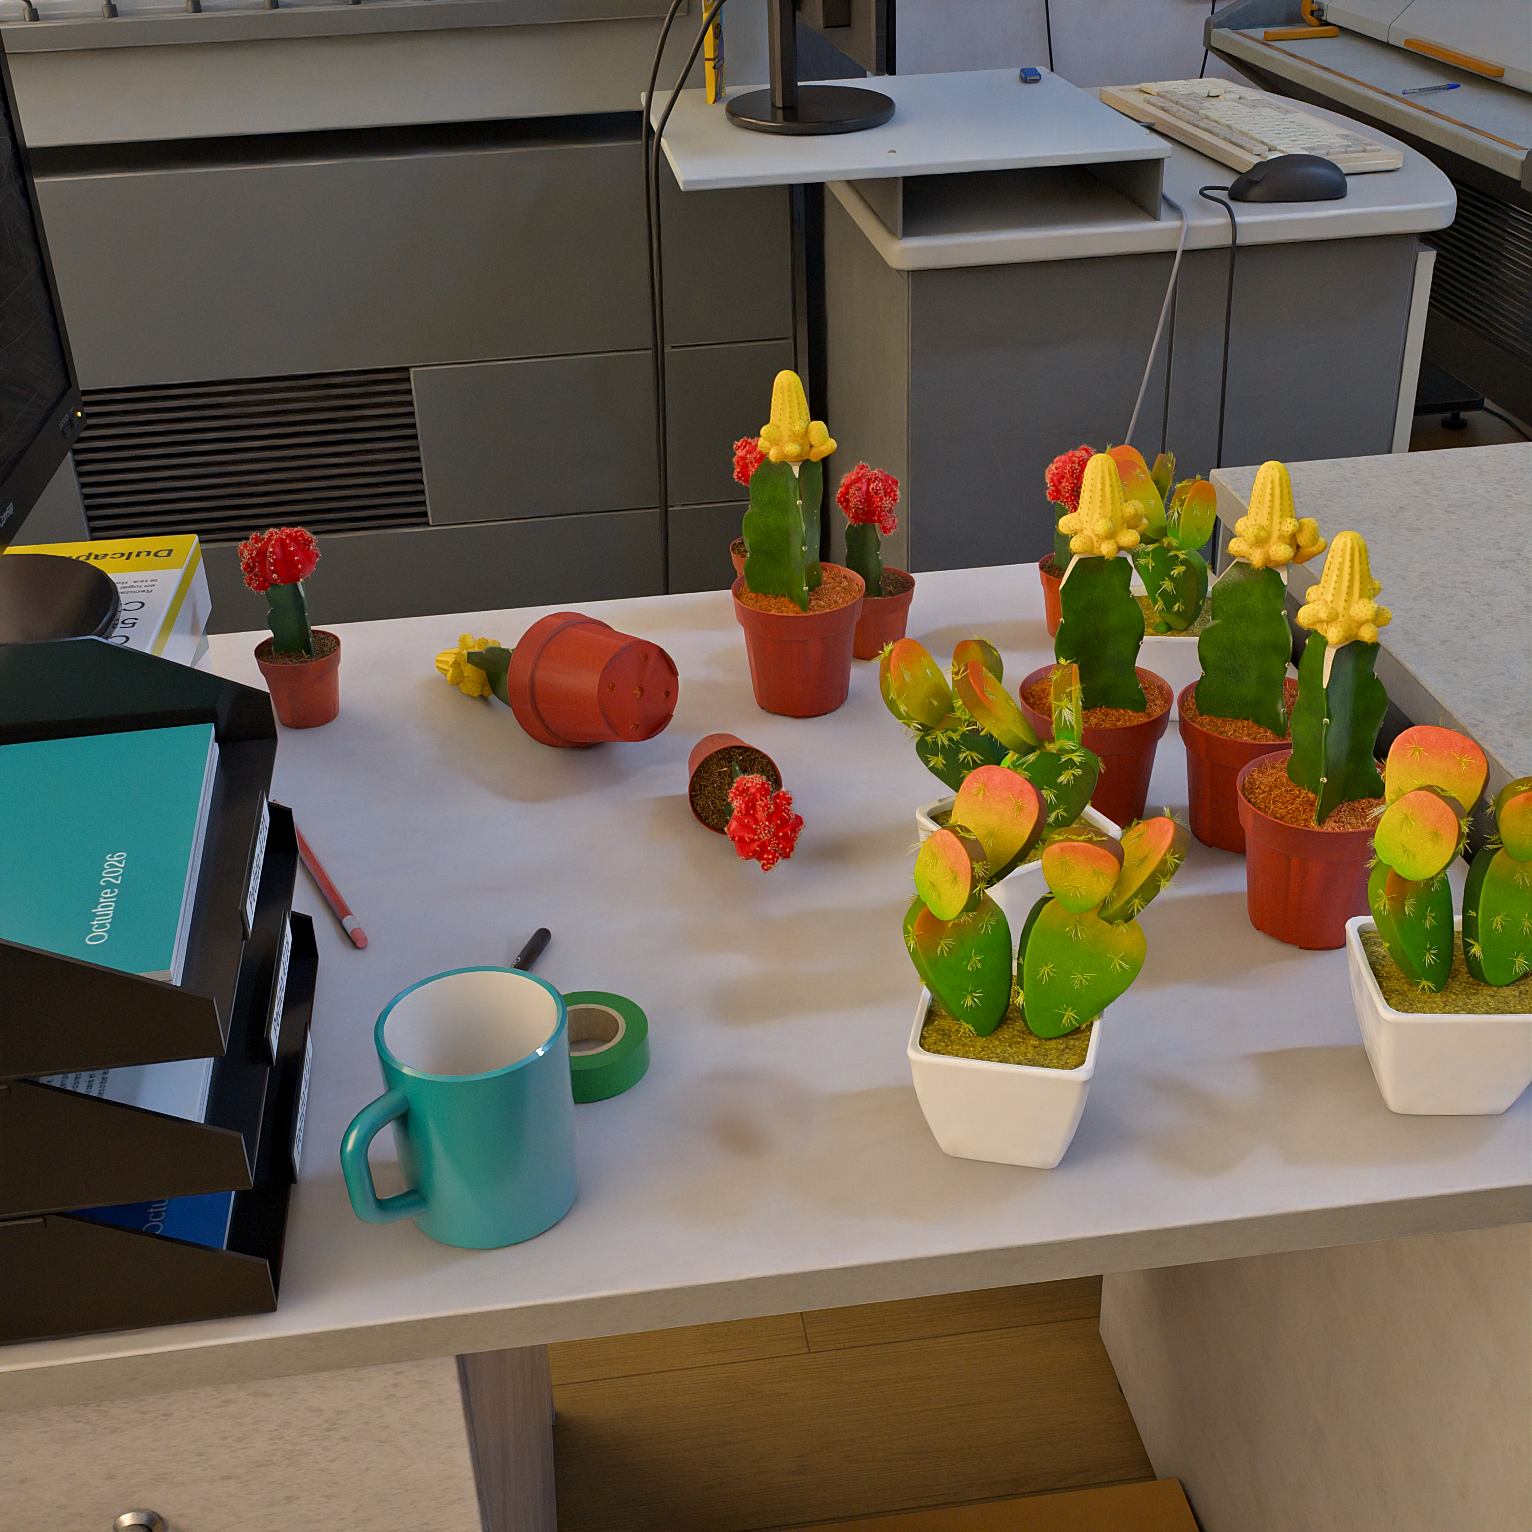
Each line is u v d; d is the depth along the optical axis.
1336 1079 0.886
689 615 1.365
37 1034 0.699
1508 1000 0.837
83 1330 0.767
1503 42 2.956
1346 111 3.248
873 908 1.025
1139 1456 1.696
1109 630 1.036
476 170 2.155
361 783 1.168
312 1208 0.835
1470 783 0.825
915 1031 0.823
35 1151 0.723
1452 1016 0.818
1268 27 3.561
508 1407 1.097
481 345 2.250
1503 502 1.359
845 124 1.839
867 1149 0.855
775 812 1.019
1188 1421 1.548
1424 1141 0.846
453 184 2.159
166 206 2.131
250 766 0.907
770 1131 0.868
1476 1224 0.829
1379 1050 0.839
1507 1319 0.974
